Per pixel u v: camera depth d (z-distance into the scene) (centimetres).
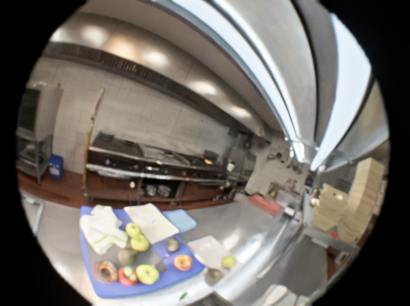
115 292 13.4
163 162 186.6
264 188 356.4
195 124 318.0
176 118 280.7
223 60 142.0
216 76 188.6
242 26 18.1
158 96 238.5
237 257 58.5
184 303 21.9
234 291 31.5
